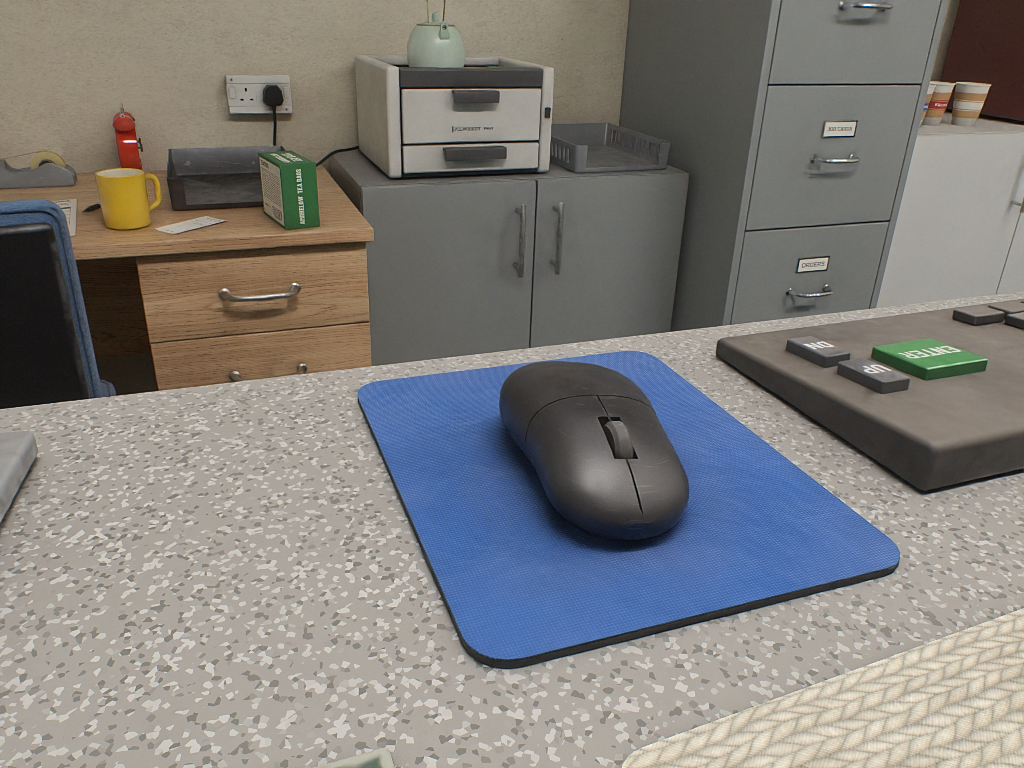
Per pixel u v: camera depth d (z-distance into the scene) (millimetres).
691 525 303
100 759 209
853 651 252
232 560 283
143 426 367
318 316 1584
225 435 362
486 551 285
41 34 1775
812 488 329
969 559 296
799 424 388
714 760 211
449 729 221
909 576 286
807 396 390
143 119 1909
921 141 2118
